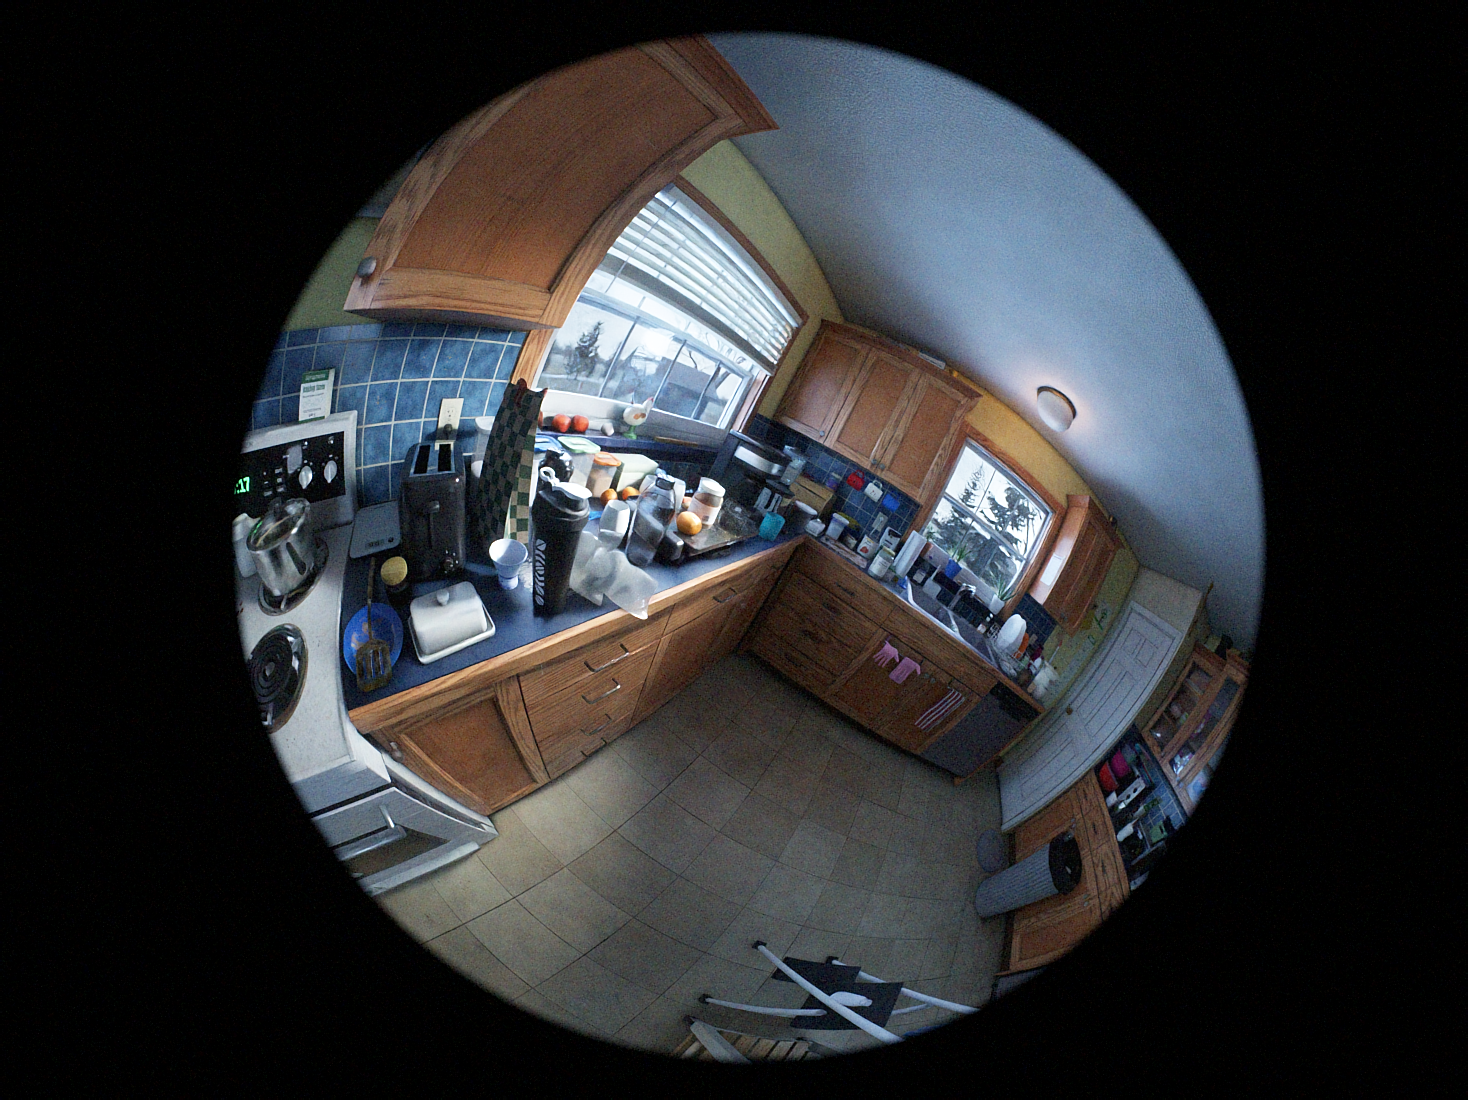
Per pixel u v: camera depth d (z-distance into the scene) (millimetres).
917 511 1844
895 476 1599
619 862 504
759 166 352
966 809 1057
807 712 1709
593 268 296
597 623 492
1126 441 385
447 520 300
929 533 1778
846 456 1710
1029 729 1414
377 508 237
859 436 1660
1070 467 1138
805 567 1642
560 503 365
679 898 433
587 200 152
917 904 373
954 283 660
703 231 578
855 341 1522
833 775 1290
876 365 1513
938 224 357
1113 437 482
